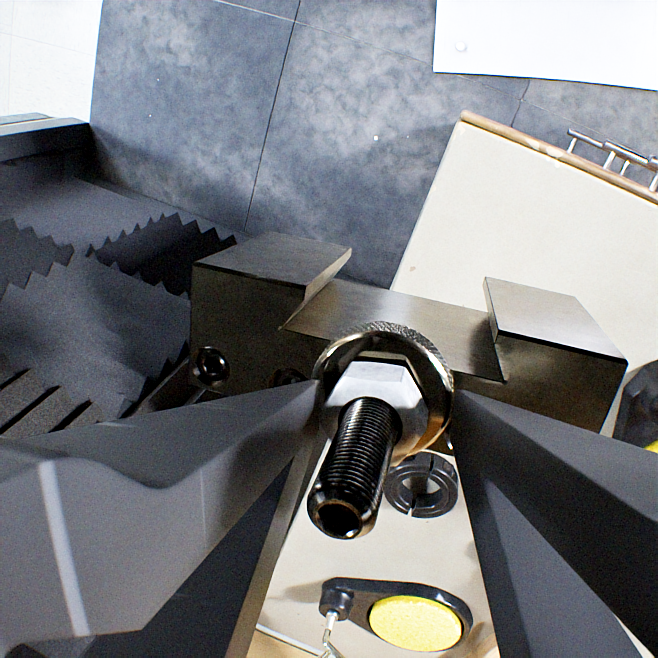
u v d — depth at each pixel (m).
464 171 0.196
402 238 1.067
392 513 0.298
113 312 0.700
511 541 0.059
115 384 0.606
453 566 0.307
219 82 1.011
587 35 0.778
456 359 0.094
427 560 0.311
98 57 1.051
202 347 0.103
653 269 0.191
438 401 0.085
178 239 1.001
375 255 1.102
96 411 0.538
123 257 0.838
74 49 1.059
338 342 0.087
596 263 0.197
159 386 0.616
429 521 0.293
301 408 0.074
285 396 0.071
